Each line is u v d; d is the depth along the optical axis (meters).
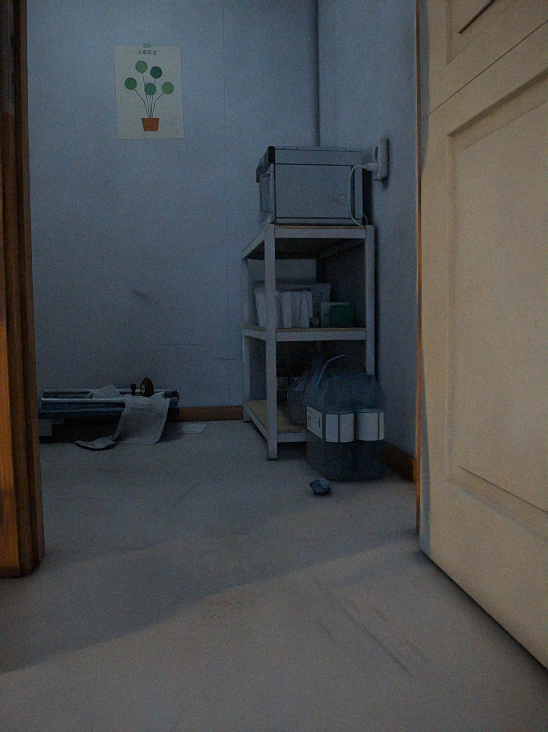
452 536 1.108
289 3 2.839
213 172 2.850
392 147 1.934
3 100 1.106
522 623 0.876
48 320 2.798
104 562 1.237
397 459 1.939
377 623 0.975
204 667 0.857
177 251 2.855
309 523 1.461
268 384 2.085
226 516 1.521
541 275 0.821
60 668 0.854
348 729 0.719
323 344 2.931
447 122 1.084
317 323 2.183
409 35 1.759
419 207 1.319
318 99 2.891
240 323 2.919
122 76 2.762
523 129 0.850
